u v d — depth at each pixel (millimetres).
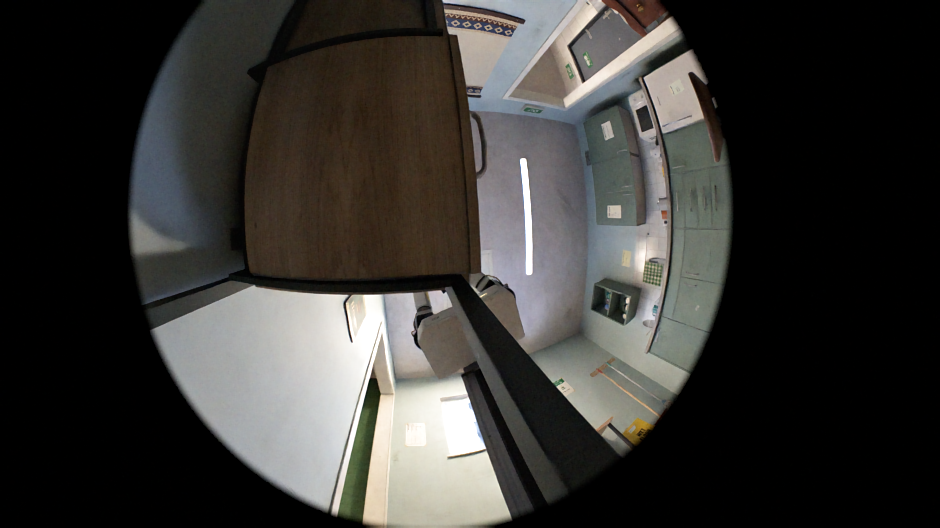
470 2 777
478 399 441
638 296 1279
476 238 262
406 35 273
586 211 2356
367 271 251
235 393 141
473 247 262
